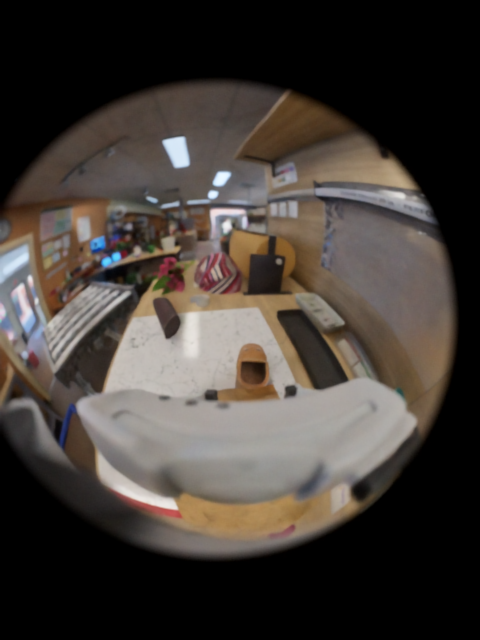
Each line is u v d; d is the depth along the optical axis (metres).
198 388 0.257
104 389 0.228
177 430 0.053
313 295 0.492
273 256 0.459
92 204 1.329
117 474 0.066
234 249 0.743
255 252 0.466
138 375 0.273
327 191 0.152
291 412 0.056
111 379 0.253
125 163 0.644
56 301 0.995
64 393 0.764
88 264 1.789
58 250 0.915
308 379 0.249
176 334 0.379
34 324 1.691
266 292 0.548
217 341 0.357
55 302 0.996
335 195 0.135
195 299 0.507
